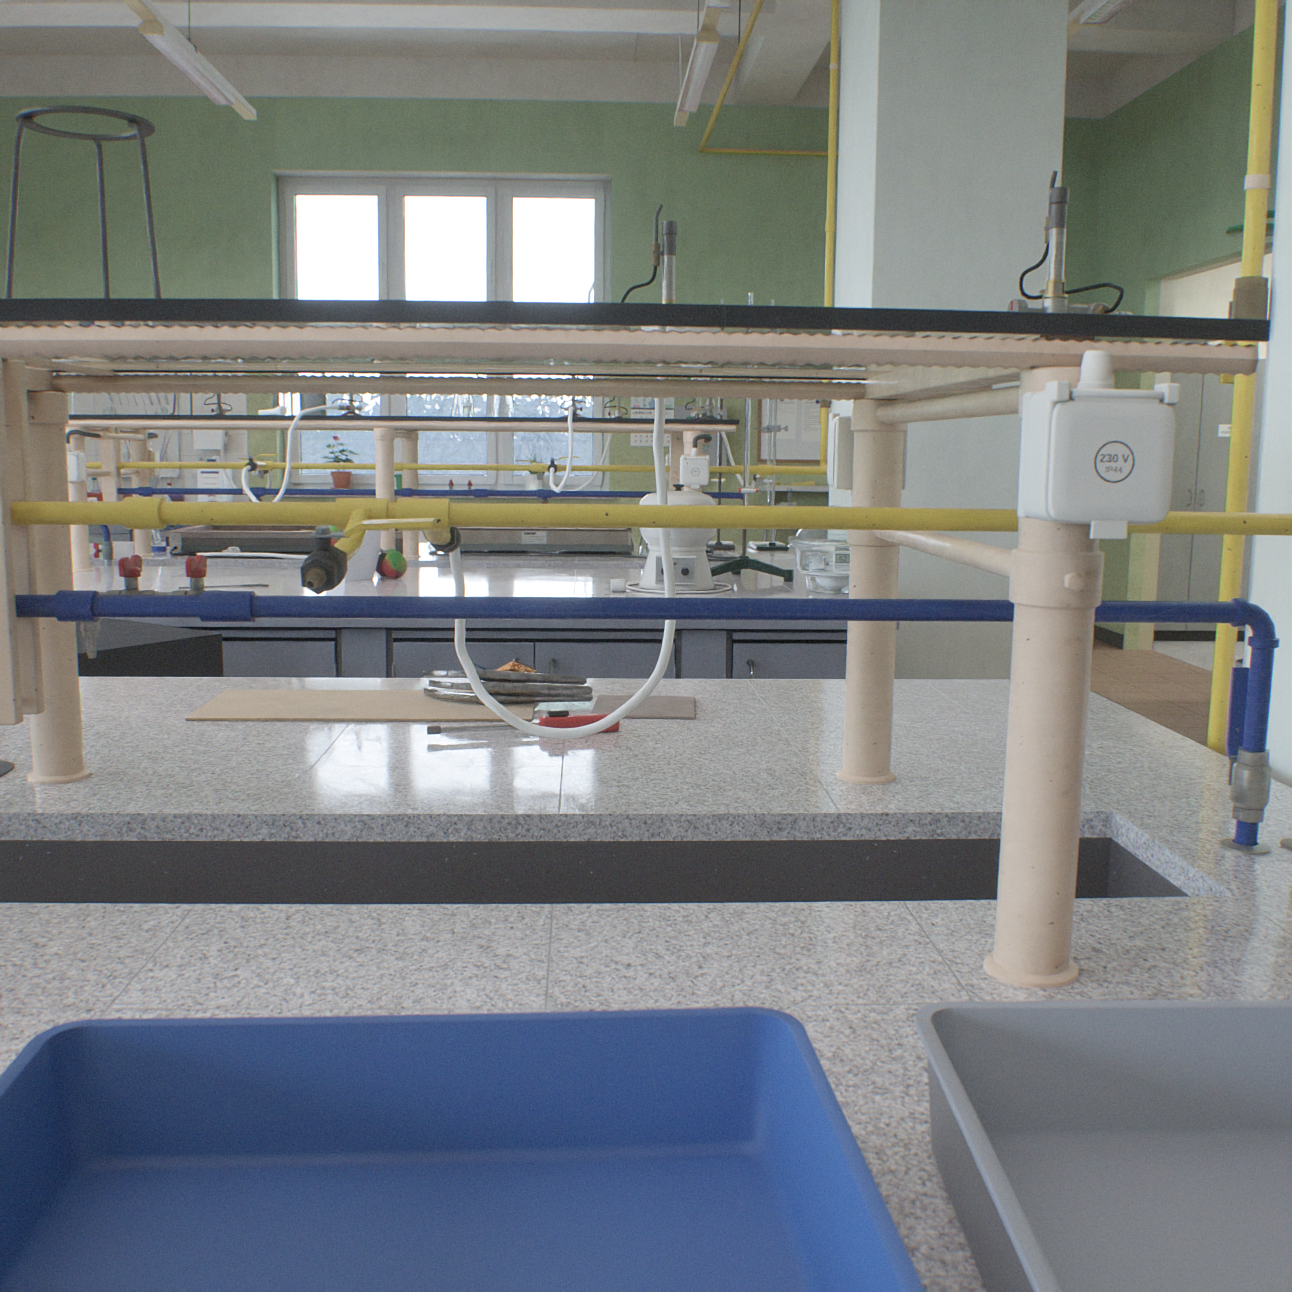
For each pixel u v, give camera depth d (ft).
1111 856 4.498
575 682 6.199
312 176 28.316
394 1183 2.135
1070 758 2.925
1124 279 27.292
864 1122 2.373
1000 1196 1.681
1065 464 2.611
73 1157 2.131
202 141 27.499
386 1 21.637
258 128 27.518
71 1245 1.936
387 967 3.067
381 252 28.684
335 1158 2.194
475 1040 2.205
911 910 3.494
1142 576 27.204
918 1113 2.406
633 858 4.430
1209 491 28.150
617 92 27.783
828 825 4.447
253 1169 2.166
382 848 4.381
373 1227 2.010
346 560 3.283
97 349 2.713
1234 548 5.499
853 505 4.762
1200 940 3.279
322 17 22.292
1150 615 3.899
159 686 6.612
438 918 3.395
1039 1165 2.207
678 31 23.001
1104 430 2.604
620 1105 2.236
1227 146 22.712
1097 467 2.615
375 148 27.712
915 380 3.982
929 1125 2.362
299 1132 2.191
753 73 25.574
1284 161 5.208
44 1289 1.828
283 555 14.204
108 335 2.702
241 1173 2.153
